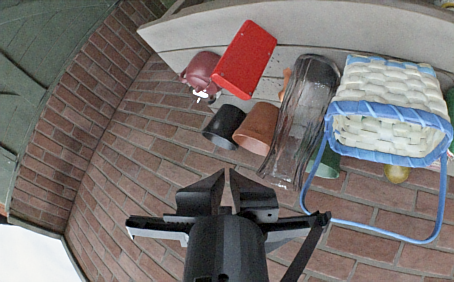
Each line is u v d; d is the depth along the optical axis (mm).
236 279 102
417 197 422
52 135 959
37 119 858
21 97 730
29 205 843
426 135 249
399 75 205
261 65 313
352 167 556
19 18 570
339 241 485
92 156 1230
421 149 257
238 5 294
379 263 403
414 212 412
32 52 728
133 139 1057
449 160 260
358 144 332
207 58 429
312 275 475
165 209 776
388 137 301
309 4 238
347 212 511
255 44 312
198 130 878
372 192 500
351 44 264
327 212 167
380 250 417
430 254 328
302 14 260
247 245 128
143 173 915
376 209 475
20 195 787
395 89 202
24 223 784
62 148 1026
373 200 489
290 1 248
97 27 1026
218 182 205
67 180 1076
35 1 607
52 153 973
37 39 728
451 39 139
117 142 1123
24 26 624
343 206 524
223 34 374
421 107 171
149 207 814
